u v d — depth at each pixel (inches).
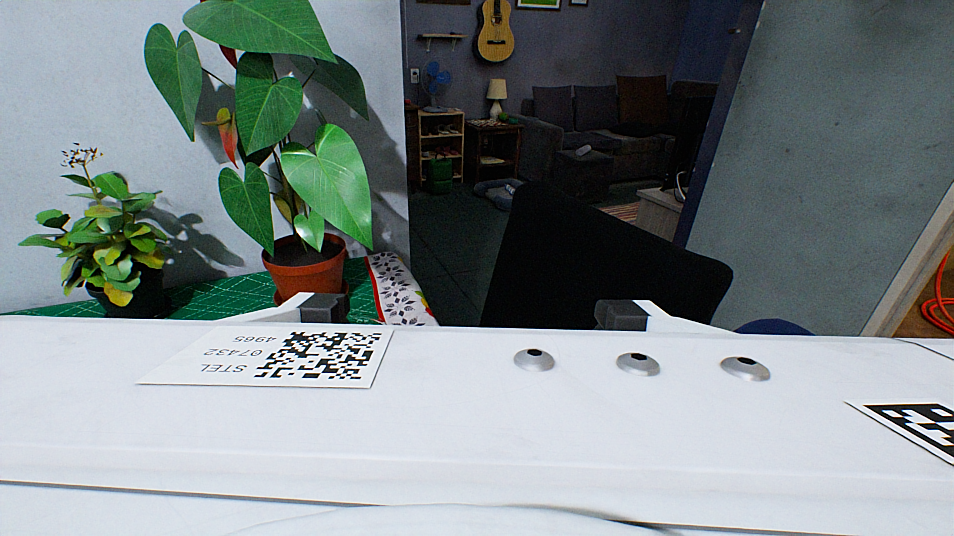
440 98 155.71
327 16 30.13
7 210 28.28
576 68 171.12
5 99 25.79
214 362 2.35
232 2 22.11
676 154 77.81
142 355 2.45
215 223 33.62
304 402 2.00
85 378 2.19
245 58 22.82
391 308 31.71
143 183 30.52
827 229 50.03
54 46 25.55
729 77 57.68
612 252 26.46
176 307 31.35
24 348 2.53
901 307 46.12
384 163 36.61
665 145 161.47
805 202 51.69
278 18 21.69
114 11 25.84
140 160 29.82
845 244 48.63
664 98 178.89
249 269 36.36
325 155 24.80
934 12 39.20
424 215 131.62
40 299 31.40
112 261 25.46
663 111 179.43
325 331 2.79
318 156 24.82
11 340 2.63
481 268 101.61
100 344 2.59
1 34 24.48
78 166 28.64
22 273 30.23
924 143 41.26
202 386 2.13
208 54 28.54
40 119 26.82
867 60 44.14
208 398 2.02
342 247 32.10
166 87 26.90
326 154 24.79
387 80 33.61
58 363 2.35
